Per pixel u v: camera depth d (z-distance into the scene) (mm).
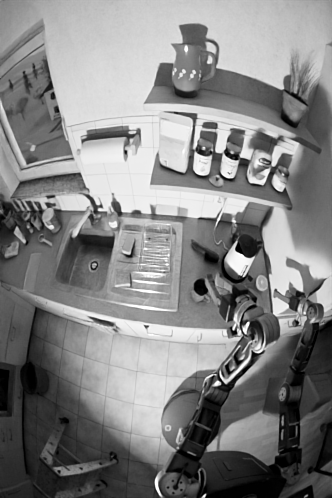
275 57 365
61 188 1073
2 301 1125
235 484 198
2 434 579
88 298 928
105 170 940
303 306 517
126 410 1324
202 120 677
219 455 381
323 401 564
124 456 1068
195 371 1507
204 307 904
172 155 701
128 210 1189
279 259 865
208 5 278
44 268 1011
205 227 1135
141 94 613
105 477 899
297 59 321
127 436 1187
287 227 791
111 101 637
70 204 1182
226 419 1245
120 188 1041
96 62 484
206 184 729
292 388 436
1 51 240
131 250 1052
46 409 1206
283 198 706
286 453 256
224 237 1099
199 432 379
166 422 1091
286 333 1377
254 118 442
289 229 771
